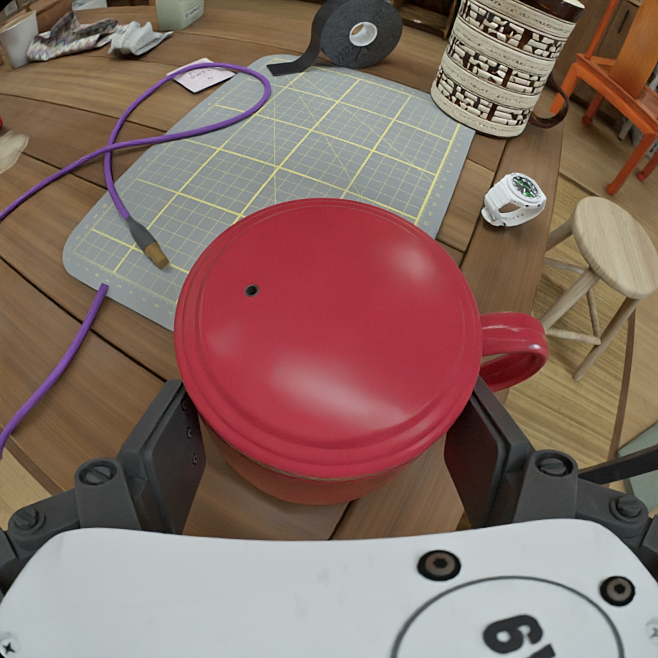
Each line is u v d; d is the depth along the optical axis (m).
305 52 0.332
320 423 0.093
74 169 0.263
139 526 0.062
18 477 0.769
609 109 1.651
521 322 0.125
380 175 0.275
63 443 0.180
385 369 0.099
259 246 0.111
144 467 0.082
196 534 0.172
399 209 0.263
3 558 0.052
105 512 0.064
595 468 0.680
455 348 0.105
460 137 0.308
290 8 1.949
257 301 0.103
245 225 0.118
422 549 0.052
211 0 2.012
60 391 0.192
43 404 0.187
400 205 0.265
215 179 0.261
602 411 1.010
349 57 0.333
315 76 0.330
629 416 1.011
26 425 0.180
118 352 0.206
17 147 0.274
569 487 0.070
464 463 0.108
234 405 0.094
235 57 0.346
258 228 0.115
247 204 0.253
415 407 0.097
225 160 0.269
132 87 0.316
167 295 0.220
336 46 0.316
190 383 0.098
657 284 0.680
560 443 0.961
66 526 0.064
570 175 1.453
